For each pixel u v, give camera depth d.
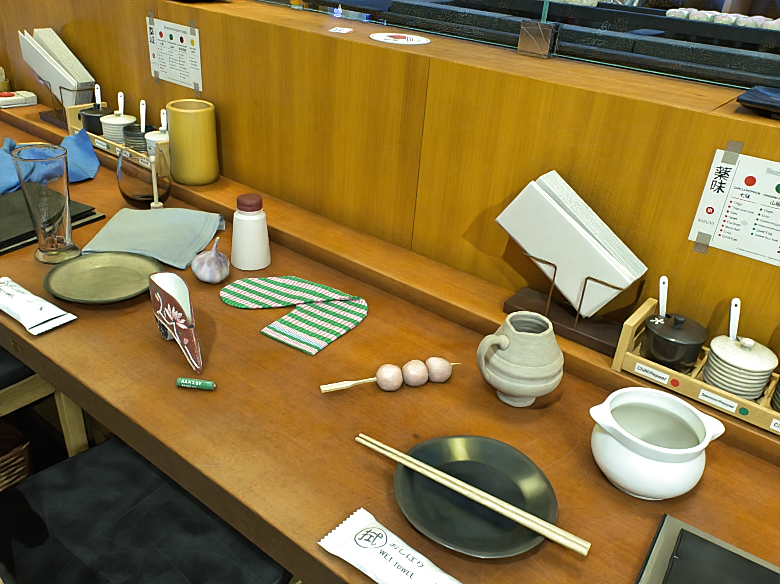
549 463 0.705
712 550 0.597
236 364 0.817
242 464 0.670
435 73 0.936
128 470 1.045
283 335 0.873
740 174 0.741
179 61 1.269
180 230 1.111
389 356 0.856
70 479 1.021
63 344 0.827
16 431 1.460
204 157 1.231
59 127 1.500
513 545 0.586
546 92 0.846
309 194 1.175
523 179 0.907
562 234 0.824
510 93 0.876
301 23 1.119
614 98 0.797
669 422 0.714
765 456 0.734
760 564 0.603
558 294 0.934
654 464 0.635
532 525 0.596
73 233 1.100
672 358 0.779
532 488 0.652
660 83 0.876
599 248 0.809
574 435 0.748
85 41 1.440
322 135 1.108
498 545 0.588
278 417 0.736
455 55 0.955
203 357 0.824
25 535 0.928
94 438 1.506
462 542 0.586
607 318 0.894
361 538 0.579
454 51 0.986
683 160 0.773
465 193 0.972
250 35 1.132
